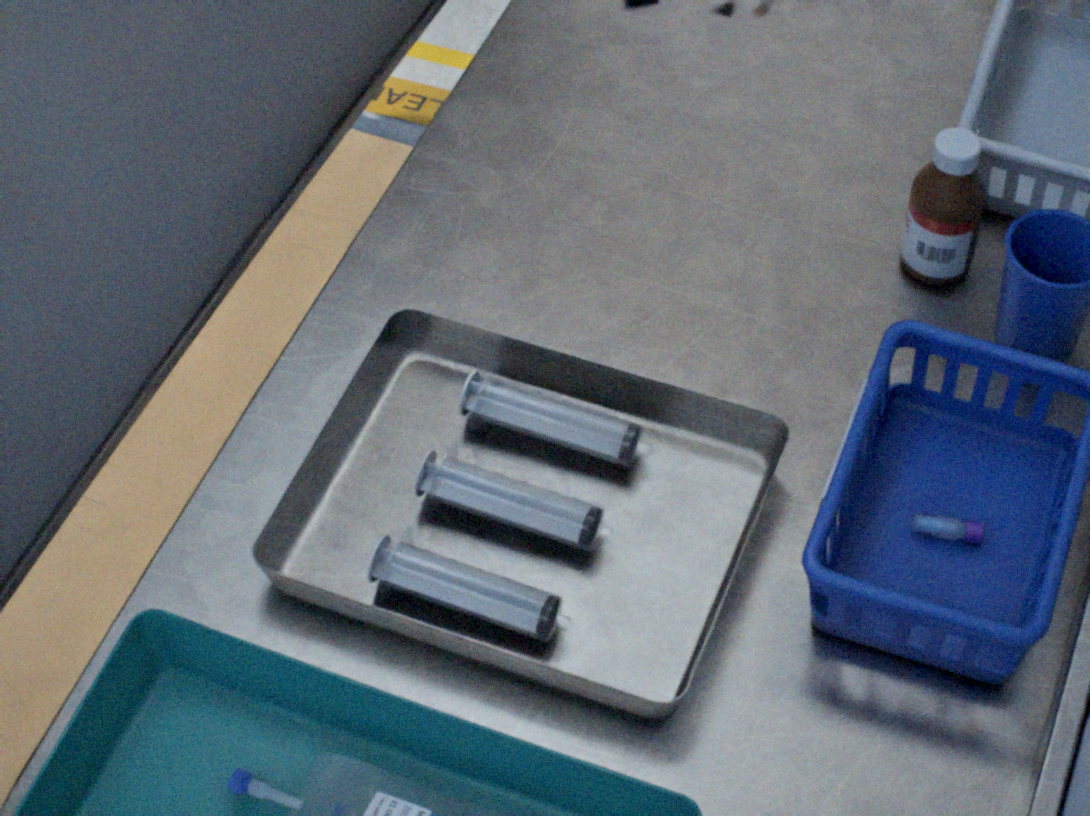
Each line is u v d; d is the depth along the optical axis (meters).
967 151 1.268
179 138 1.357
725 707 1.132
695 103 1.489
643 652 1.158
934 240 1.317
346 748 1.116
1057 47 1.527
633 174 1.437
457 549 1.212
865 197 1.416
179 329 1.468
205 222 1.440
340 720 1.117
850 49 1.531
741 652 1.158
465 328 1.289
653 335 1.329
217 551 1.216
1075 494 1.132
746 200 1.416
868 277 1.362
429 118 2.811
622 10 1.568
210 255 1.466
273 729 1.125
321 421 1.285
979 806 1.082
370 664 1.158
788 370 1.306
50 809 1.062
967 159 1.265
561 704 1.137
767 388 1.295
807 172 1.435
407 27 1.705
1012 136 1.455
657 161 1.446
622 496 1.237
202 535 1.225
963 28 1.548
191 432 2.131
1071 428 1.266
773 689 1.140
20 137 1.157
